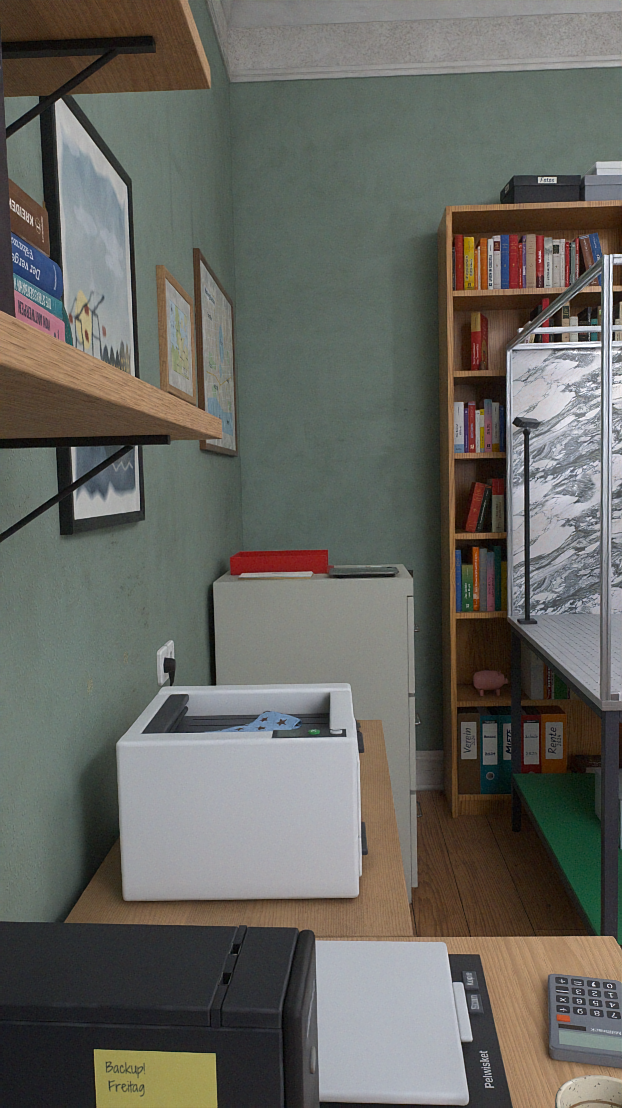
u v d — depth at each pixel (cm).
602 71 356.1
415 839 278.7
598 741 376.7
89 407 59.0
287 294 368.0
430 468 372.3
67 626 139.9
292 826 129.8
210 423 96.0
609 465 198.3
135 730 136.6
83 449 145.4
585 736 376.7
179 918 127.3
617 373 322.6
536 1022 97.8
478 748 348.9
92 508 149.9
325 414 371.8
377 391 370.2
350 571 278.8
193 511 256.9
